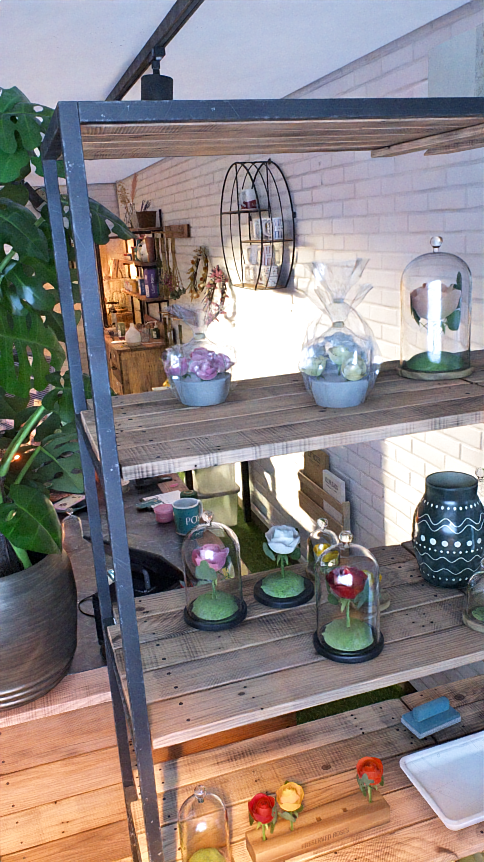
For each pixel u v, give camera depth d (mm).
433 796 1281
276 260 3538
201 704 1000
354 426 936
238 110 771
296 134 928
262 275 3433
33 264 1364
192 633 1176
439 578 1254
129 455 873
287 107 787
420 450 2473
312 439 900
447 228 2141
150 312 7021
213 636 1164
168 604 1272
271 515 4201
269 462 4099
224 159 4097
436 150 1199
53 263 1377
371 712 1515
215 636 1163
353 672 1049
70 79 2543
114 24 1906
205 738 1603
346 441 917
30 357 2805
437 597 1239
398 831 1218
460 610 1194
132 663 898
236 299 4260
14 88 1251
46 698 1467
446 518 1216
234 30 2038
